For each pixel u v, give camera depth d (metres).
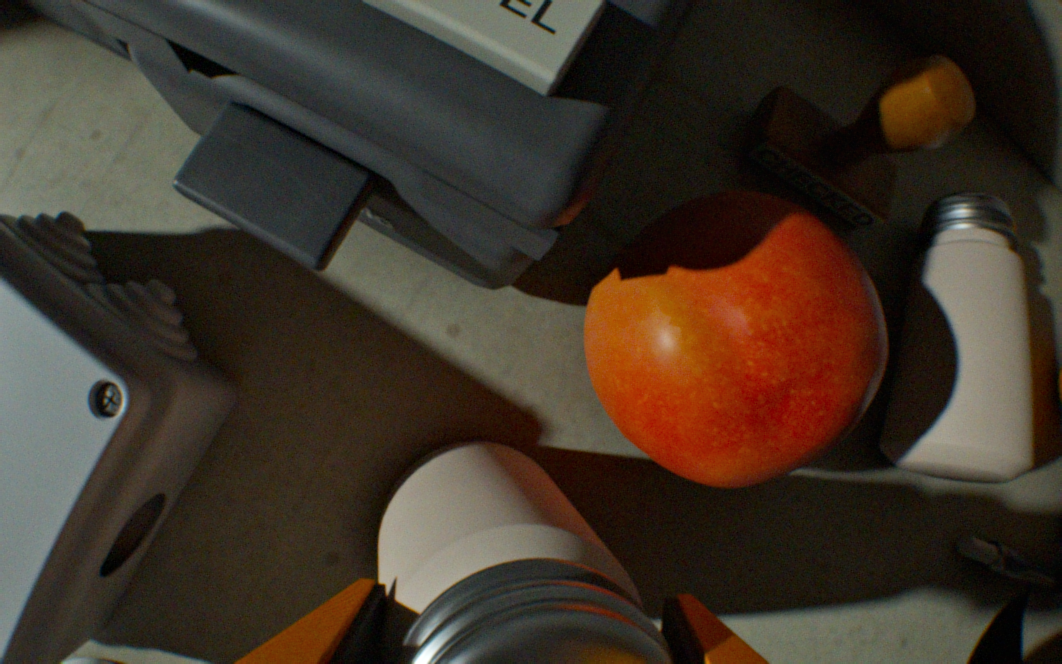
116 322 0.110
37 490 0.094
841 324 0.105
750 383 0.109
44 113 0.150
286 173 0.108
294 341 0.160
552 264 0.176
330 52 0.078
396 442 0.162
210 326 0.156
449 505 0.102
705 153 0.190
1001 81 0.204
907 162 0.209
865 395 0.110
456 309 0.169
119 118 0.155
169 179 0.157
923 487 0.196
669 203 0.185
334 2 0.078
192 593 0.147
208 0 0.075
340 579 0.156
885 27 0.216
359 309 0.164
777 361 0.106
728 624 0.175
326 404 0.160
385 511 0.144
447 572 0.080
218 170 0.106
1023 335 0.151
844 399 0.108
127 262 0.152
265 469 0.155
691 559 0.175
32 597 0.092
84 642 0.126
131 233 0.153
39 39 0.151
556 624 0.059
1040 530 0.209
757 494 0.181
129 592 0.143
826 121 0.178
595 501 0.171
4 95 0.147
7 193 0.146
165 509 0.143
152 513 0.145
